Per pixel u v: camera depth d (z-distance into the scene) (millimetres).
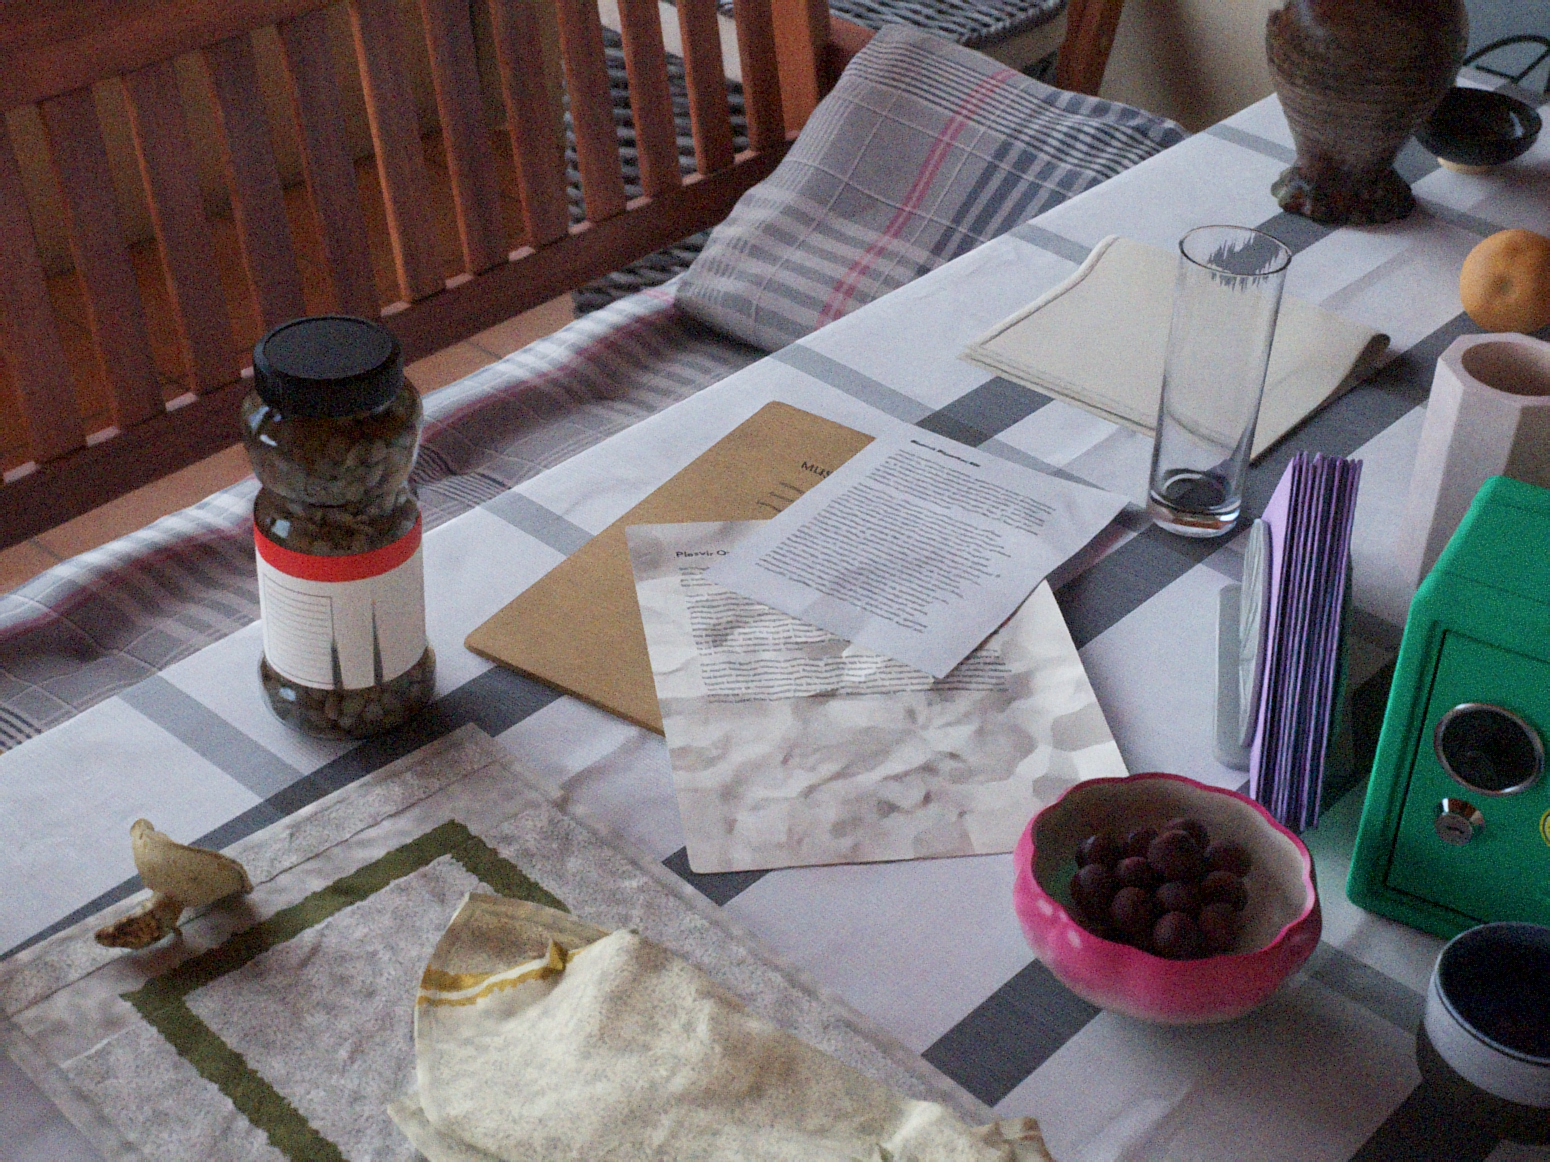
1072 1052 1038
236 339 3087
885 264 2065
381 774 1162
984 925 1101
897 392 1487
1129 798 1108
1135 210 1707
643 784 1172
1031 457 1433
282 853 1113
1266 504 1402
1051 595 1300
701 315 2153
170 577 1828
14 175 1734
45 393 1791
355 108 3492
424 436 2019
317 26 1899
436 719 1206
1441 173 1783
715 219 2270
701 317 2156
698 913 1093
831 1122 947
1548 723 1028
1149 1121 1007
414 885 1100
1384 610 1319
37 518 1802
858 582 1310
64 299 3152
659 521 1351
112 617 1790
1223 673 1257
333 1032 1023
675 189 2227
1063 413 1476
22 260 1754
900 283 2051
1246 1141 1001
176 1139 971
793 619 1281
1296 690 1166
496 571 1311
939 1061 1030
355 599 1138
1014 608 1296
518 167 2091
